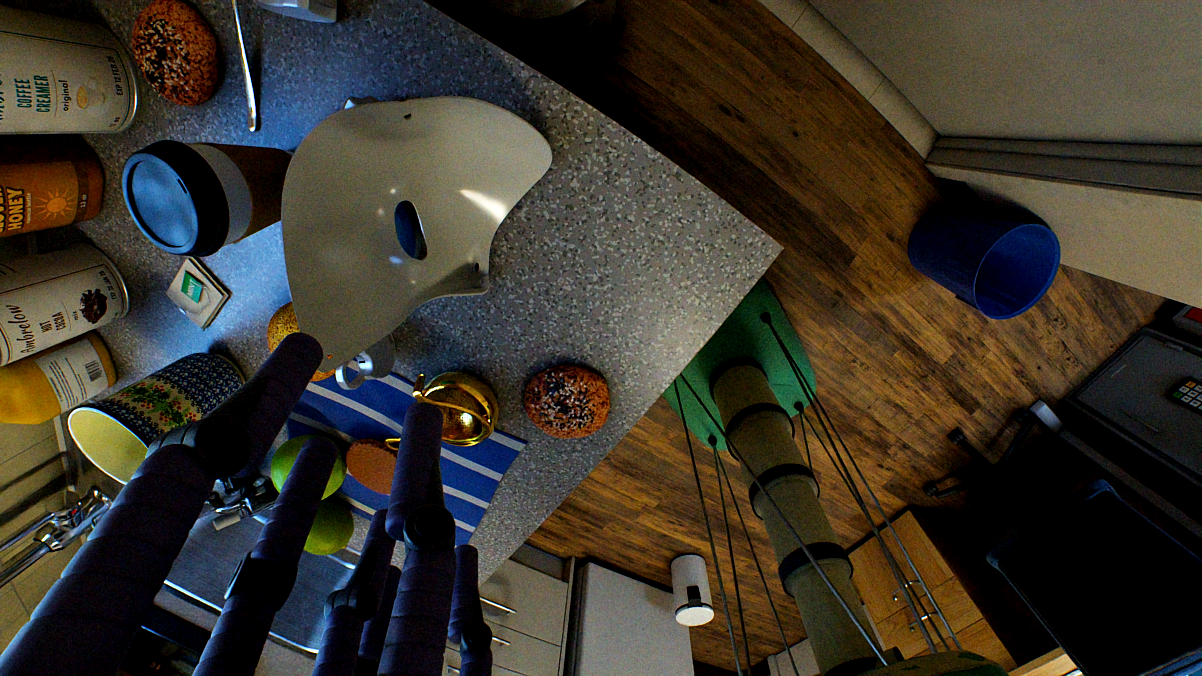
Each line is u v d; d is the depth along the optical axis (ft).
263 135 0.861
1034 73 1.958
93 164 0.870
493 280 0.996
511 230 0.944
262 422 0.284
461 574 0.603
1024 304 2.979
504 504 1.327
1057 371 4.349
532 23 2.219
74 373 1.056
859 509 5.432
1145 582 2.553
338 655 0.377
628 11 3.126
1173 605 2.349
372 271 0.800
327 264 0.733
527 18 2.092
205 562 2.039
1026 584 3.263
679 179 0.880
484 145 0.787
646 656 4.986
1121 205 1.898
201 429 0.228
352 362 1.107
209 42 0.750
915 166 3.492
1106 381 4.145
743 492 5.301
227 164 0.642
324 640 0.388
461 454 1.236
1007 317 2.997
